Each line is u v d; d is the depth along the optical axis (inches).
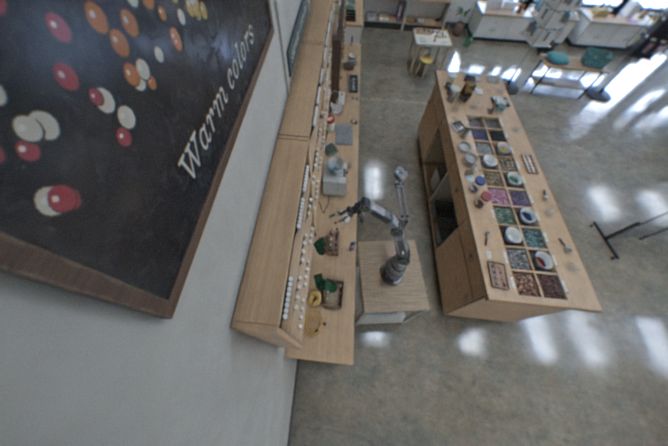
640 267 109.64
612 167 137.93
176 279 14.88
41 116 7.76
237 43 21.14
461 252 83.86
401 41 198.73
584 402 85.33
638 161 140.53
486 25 191.34
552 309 73.80
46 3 7.69
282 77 39.00
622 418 83.39
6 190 7.07
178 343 16.64
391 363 89.82
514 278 69.32
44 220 8.04
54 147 8.18
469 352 92.05
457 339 94.10
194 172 16.19
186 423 18.32
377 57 186.79
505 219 78.51
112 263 10.63
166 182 13.62
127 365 12.48
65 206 8.63
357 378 87.38
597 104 164.75
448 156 99.35
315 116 46.80
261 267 28.06
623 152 143.73
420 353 91.57
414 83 171.93
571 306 65.31
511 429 81.38
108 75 9.86
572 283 68.32
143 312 12.90
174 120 13.91
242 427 31.44
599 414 83.79
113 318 11.48
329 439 79.24
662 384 88.36
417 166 135.41
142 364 13.50
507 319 90.62
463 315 92.08
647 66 188.28
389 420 81.88
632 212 123.67
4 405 7.77
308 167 40.81
